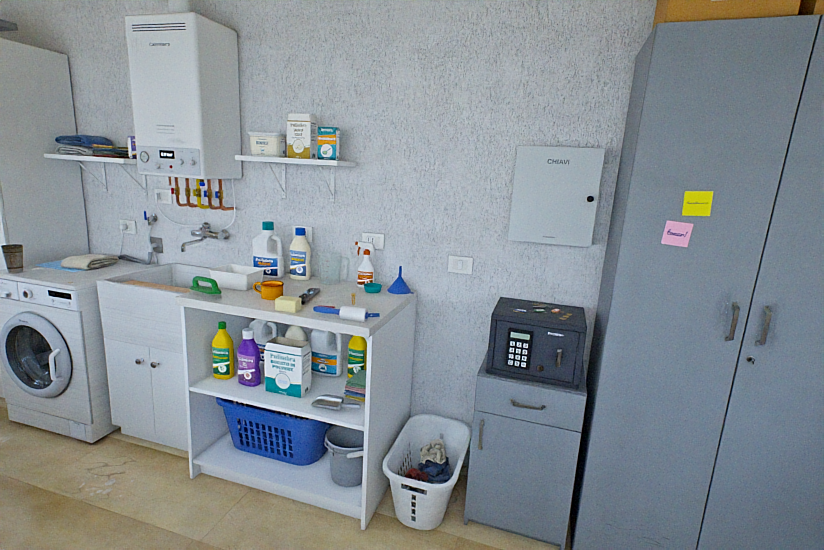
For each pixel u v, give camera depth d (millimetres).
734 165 1433
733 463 1604
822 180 1375
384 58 2127
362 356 2214
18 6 2730
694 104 1433
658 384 1628
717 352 1550
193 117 2160
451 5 1994
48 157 2572
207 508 2028
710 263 1504
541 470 1829
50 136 2641
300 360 2010
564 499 1823
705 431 1611
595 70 1873
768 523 1608
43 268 2528
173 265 2711
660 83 1450
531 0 1896
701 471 1642
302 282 2320
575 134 1942
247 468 2144
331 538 1899
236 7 2306
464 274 2212
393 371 2070
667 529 1720
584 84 1895
